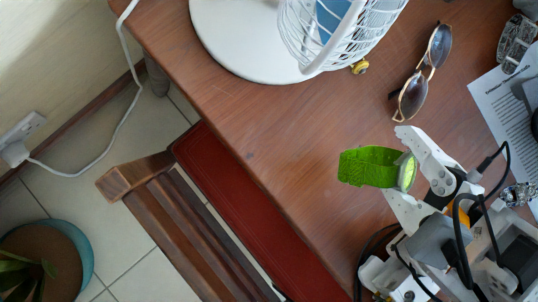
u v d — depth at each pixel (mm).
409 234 508
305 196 718
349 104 734
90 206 1461
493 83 737
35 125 1181
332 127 730
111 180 579
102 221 1456
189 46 746
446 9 752
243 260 1023
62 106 1257
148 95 1500
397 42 746
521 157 723
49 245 1261
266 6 712
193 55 744
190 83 739
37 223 1249
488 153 724
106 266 1440
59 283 1248
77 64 1071
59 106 1238
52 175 1472
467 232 420
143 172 686
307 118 732
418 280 590
